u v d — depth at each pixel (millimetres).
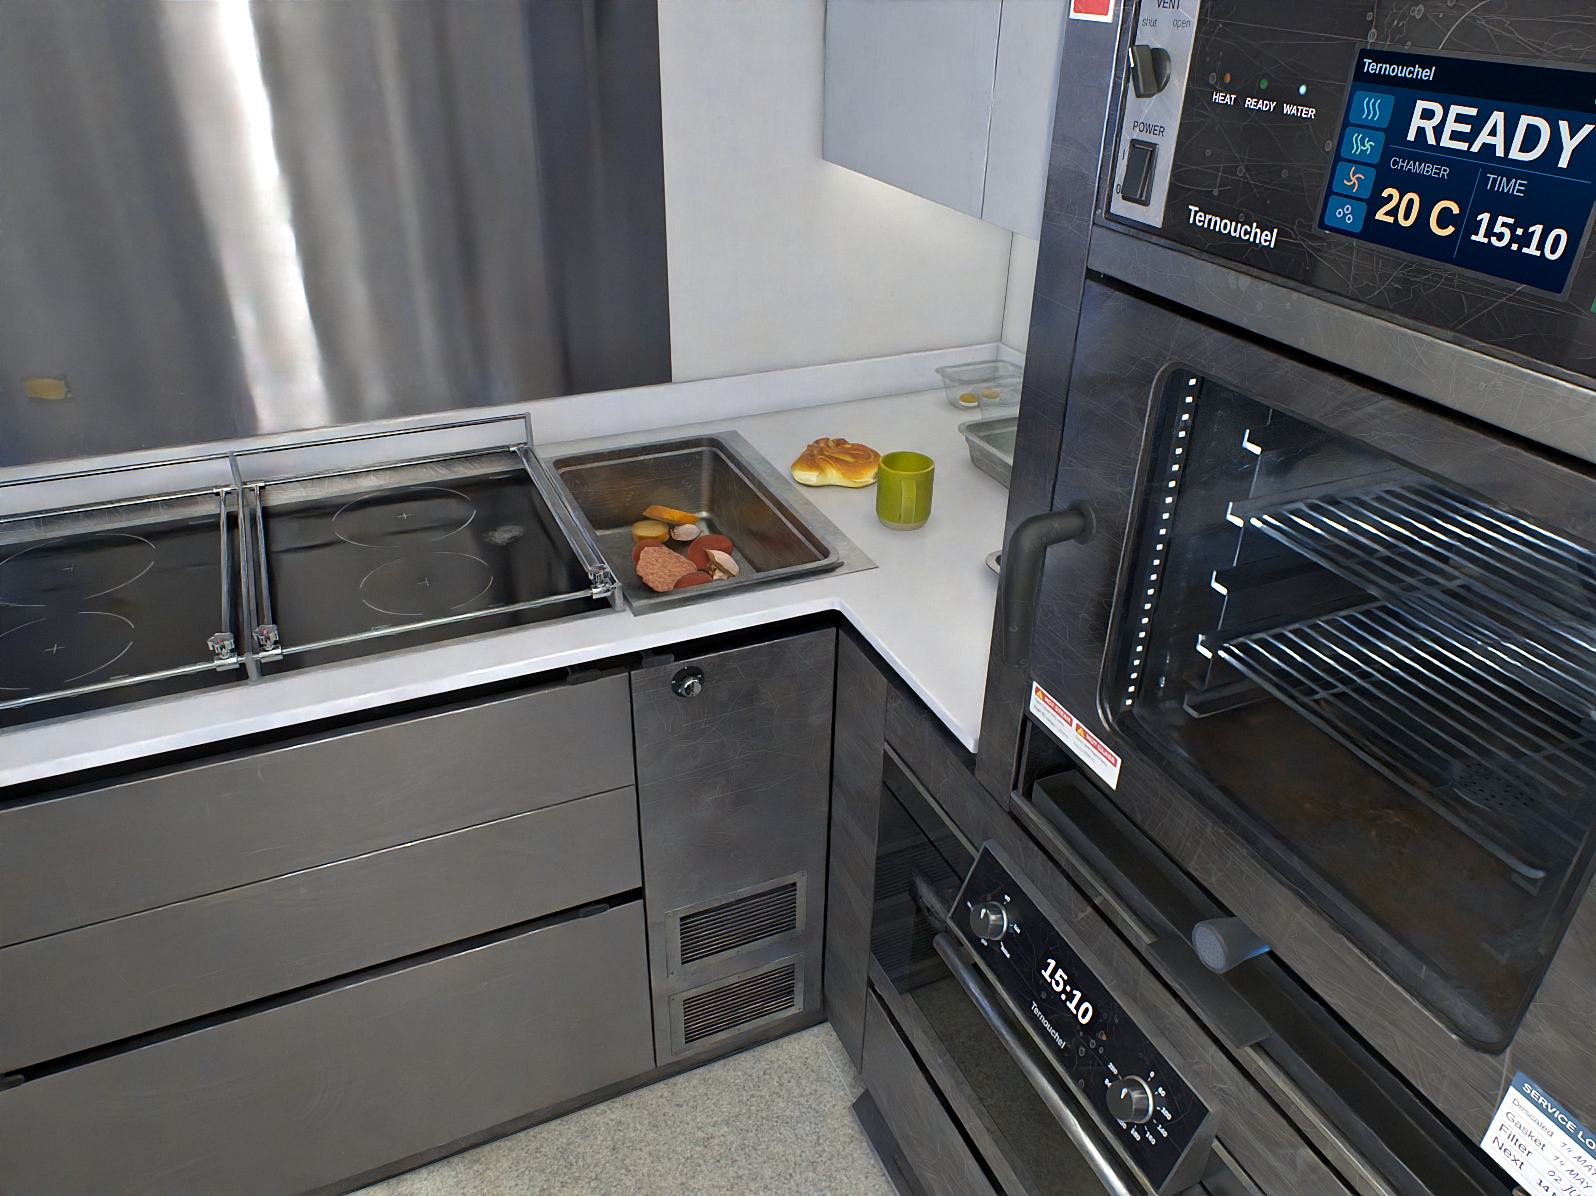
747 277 2048
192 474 1801
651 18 1778
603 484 1991
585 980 1729
